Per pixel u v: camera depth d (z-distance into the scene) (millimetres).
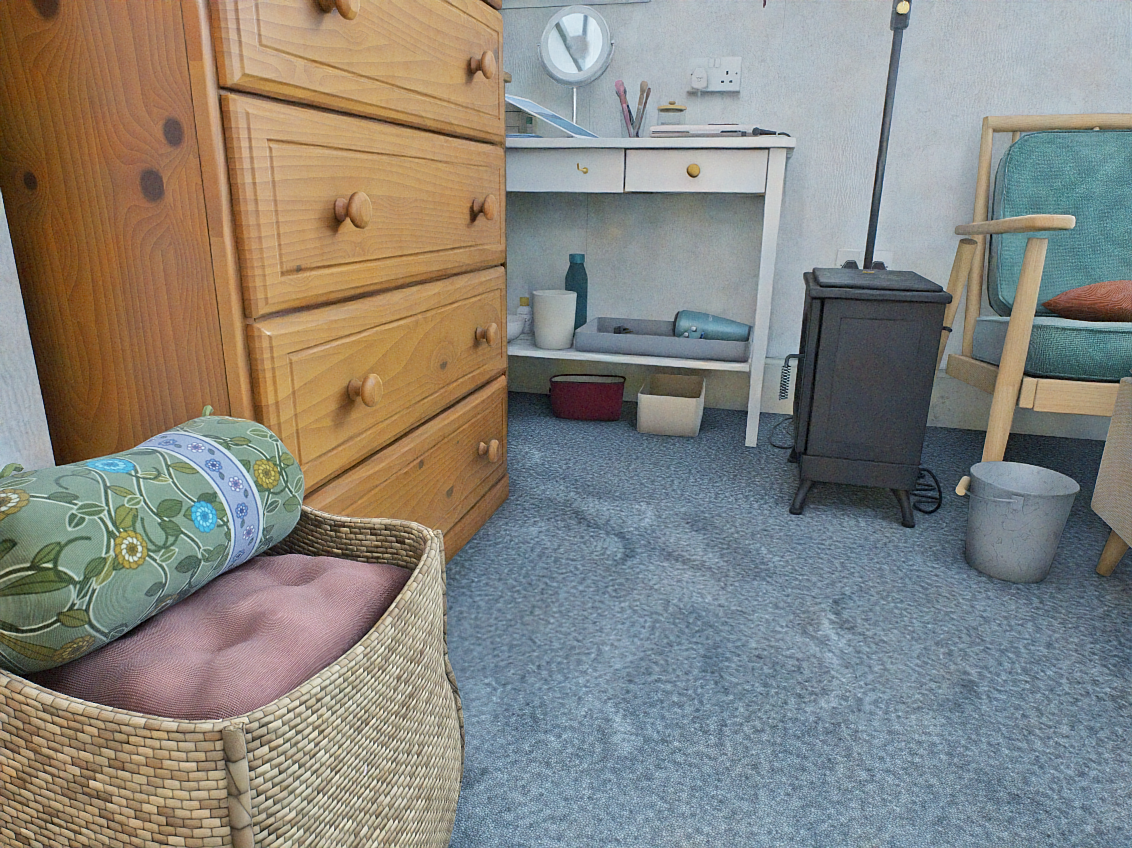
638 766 850
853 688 993
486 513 1476
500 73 1316
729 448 1948
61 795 453
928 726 923
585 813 784
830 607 1191
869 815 787
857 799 808
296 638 538
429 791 650
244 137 712
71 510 476
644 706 951
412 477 1123
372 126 932
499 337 1434
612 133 2193
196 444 605
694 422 2019
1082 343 1349
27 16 712
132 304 774
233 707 470
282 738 461
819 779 835
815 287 1418
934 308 1372
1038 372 1404
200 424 638
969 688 997
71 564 460
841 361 1439
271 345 776
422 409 1135
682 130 1844
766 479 1735
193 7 665
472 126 1219
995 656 1069
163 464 566
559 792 811
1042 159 1775
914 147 2003
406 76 995
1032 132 1924
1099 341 1340
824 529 1475
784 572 1301
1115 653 1081
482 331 1315
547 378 2444
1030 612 1186
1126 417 1209
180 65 685
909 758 869
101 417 828
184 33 676
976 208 1881
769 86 2052
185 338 769
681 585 1251
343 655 530
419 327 1100
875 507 1585
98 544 477
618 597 1210
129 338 787
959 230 1780
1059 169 1765
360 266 928
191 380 782
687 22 2060
